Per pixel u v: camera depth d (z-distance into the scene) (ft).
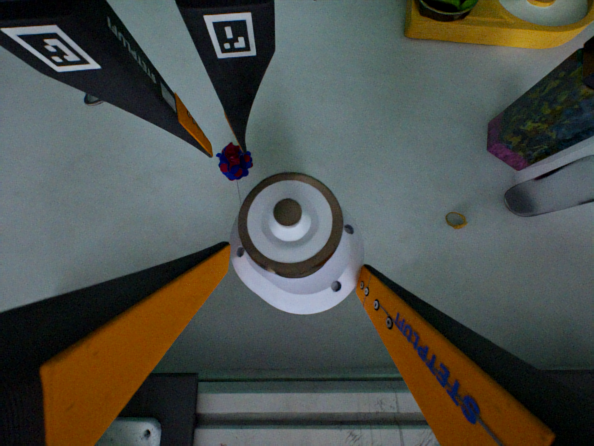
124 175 0.844
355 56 0.951
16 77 1.002
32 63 0.268
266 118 0.885
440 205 0.760
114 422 0.488
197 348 0.673
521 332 0.648
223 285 0.720
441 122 0.847
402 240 0.734
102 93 0.335
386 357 0.646
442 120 0.849
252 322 0.686
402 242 0.732
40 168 0.868
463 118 0.847
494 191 0.765
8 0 0.200
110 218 0.799
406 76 0.911
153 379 0.521
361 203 0.774
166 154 0.861
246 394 0.522
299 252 0.177
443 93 0.881
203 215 0.787
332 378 0.591
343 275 0.286
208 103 0.917
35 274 0.756
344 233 0.298
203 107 0.913
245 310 0.696
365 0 1.038
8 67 1.021
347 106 0.884
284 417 0.526
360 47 0.963
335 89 0.909
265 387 0.539
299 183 0.193
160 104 0.390
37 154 0.886
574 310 0.657
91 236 0.784
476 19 0.893
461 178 0.783
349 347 0.657
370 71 0.926
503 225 0.733
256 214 0.187
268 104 0.903
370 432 0.493
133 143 0.881
